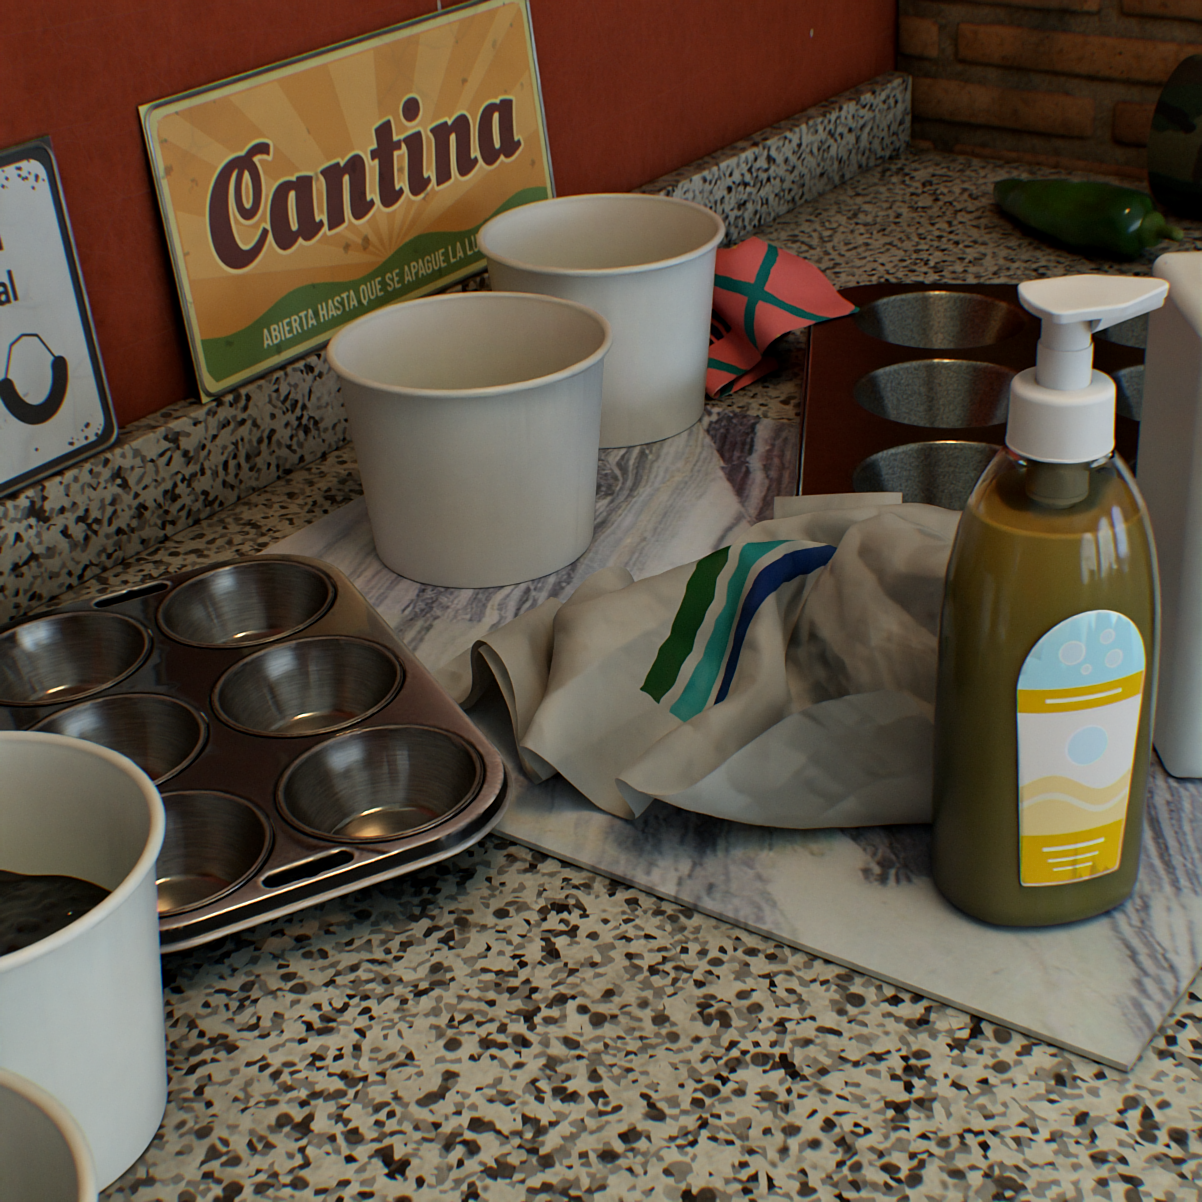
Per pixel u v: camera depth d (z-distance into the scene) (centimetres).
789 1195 61.1
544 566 96.2
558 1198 61.4
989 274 131.9
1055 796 68.3
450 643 91.2
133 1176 63.0
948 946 70.6
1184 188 136.9
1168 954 69.7
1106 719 67.4
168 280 101.7
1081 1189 60.7
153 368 102.2
